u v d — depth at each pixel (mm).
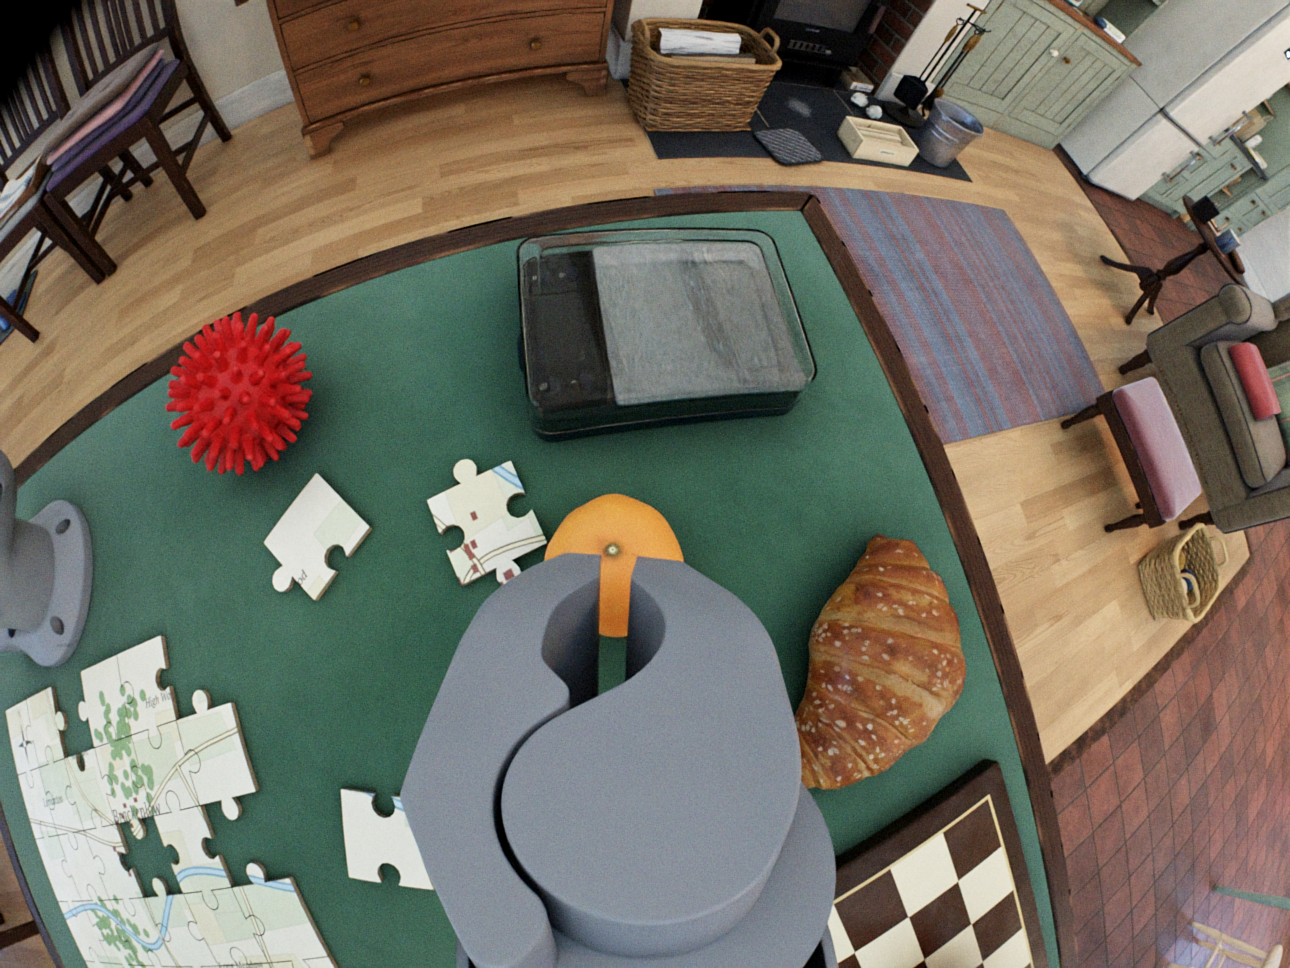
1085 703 1250
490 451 229
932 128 1347
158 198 630
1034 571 1254
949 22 1103
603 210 267
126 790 129
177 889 132
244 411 149
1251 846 1572
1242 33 647
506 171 1004
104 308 569
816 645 235
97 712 128
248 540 184
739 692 93
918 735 227
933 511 298
